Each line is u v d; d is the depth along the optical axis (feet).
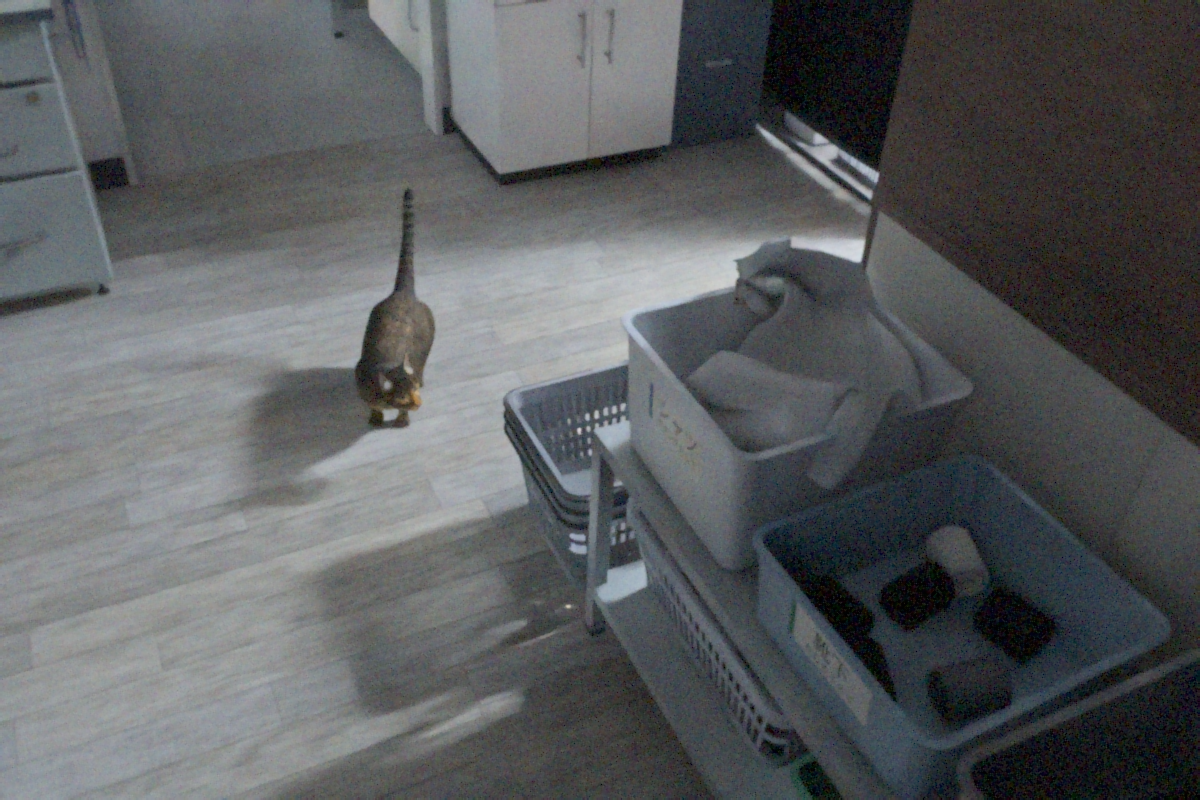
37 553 7.337
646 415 5.534
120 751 6.171
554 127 11.479
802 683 4.696
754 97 12.756
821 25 11.826
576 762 6.242
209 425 8.467
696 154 12.644
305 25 15.501
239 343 9.340
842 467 4.812
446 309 9.880
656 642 6.364
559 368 9.238
